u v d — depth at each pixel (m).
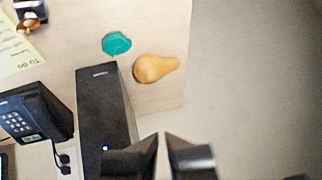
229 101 0.855
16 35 0.380
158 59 0.522
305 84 0.878
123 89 0.535
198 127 0.812
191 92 0.878
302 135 0.778
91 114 0.460
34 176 0.737
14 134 0.604
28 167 0.752
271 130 0.794
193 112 0.839
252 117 0.821
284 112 0.825
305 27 1.031
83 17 0.403
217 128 0.807
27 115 0.565
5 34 0.369
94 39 0.459
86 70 0.512
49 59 0.472
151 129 0.814
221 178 0.725
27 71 0.483
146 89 0.680
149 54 0.520
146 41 0.503
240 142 0.779
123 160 0.118
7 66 0.439
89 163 0.413
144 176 0.156
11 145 0.792
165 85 0.685
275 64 0.928
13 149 0.784
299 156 0.742
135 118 0.771
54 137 0.592
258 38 0.997
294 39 0.993
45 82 0.535
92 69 0.512
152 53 0.544
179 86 0.710
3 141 0.756
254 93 0.867
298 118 0.810
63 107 0.622
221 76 0.907
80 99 0.477
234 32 1.015
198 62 0.941
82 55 0.490
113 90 0.485
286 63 0.930
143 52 0.533
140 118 0.834
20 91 0.509
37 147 0.788
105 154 0.122
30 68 0.478
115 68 0.511
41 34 0.408
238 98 0.859
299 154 0.745
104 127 0.447
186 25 0.488
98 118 0.456
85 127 0.447
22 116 0.563
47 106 0.543
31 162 0.761
